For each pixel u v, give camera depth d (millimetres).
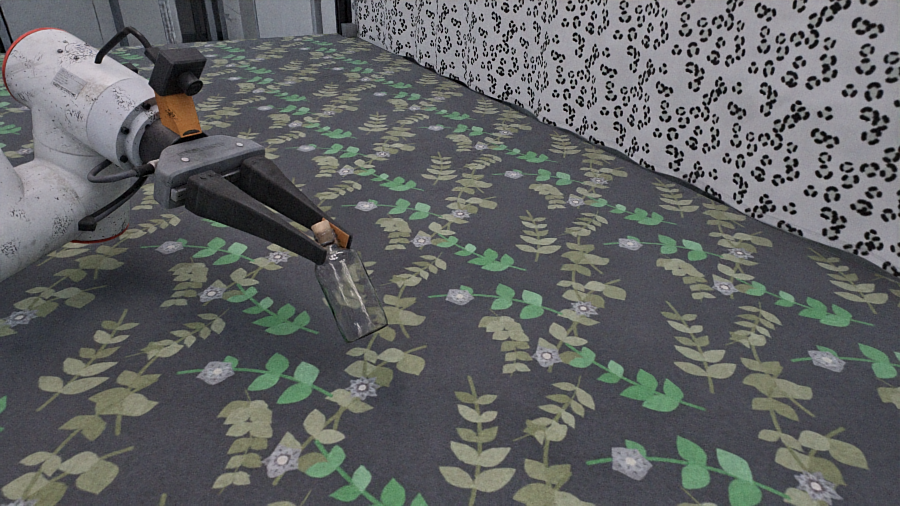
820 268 725
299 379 532
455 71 1451
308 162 973
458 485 440
